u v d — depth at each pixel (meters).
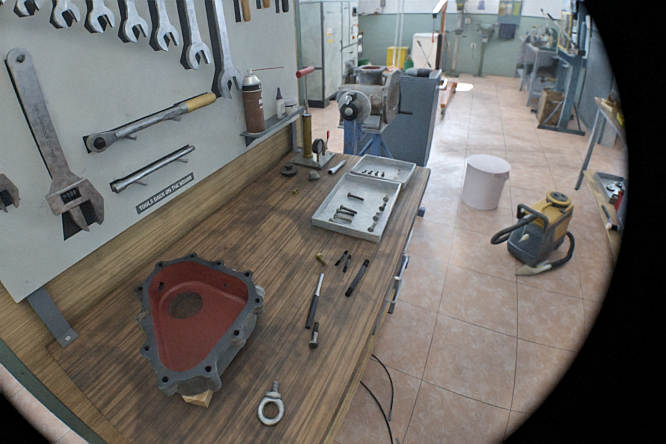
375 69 1.662
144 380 0.546
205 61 0.813
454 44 6.302
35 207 0.548
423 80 2.144
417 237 2.053
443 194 2.472
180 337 0.592
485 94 4.932
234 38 0.932
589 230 1.868
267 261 0.812
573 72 3.023
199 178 0.922
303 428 0.459
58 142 0.540
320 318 0.647
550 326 1.330
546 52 3.826
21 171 0.516
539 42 4.055
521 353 1.249
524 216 1.699
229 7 0.886
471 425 1.026
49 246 0.582
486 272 1.713
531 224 1.646
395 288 1.458
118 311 0.696
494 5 5.555
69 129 0.579
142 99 0.709
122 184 0.678
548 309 1.419
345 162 1.270
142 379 0.547
